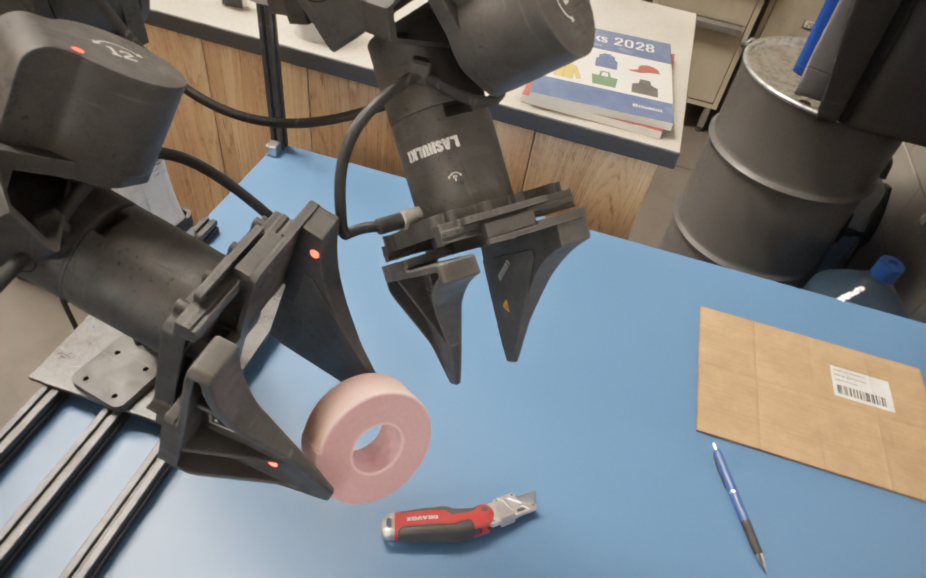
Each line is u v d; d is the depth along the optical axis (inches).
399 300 15.61
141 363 26.66
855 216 81.41
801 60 58.24
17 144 10.21
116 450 25.38
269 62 36.59
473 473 26.55
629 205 40.48
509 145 40.24
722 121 70.42
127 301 11.34
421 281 14.96
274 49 35.92
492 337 31.84
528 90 37.76
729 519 26.49
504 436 27.96
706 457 28.46
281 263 12.27
